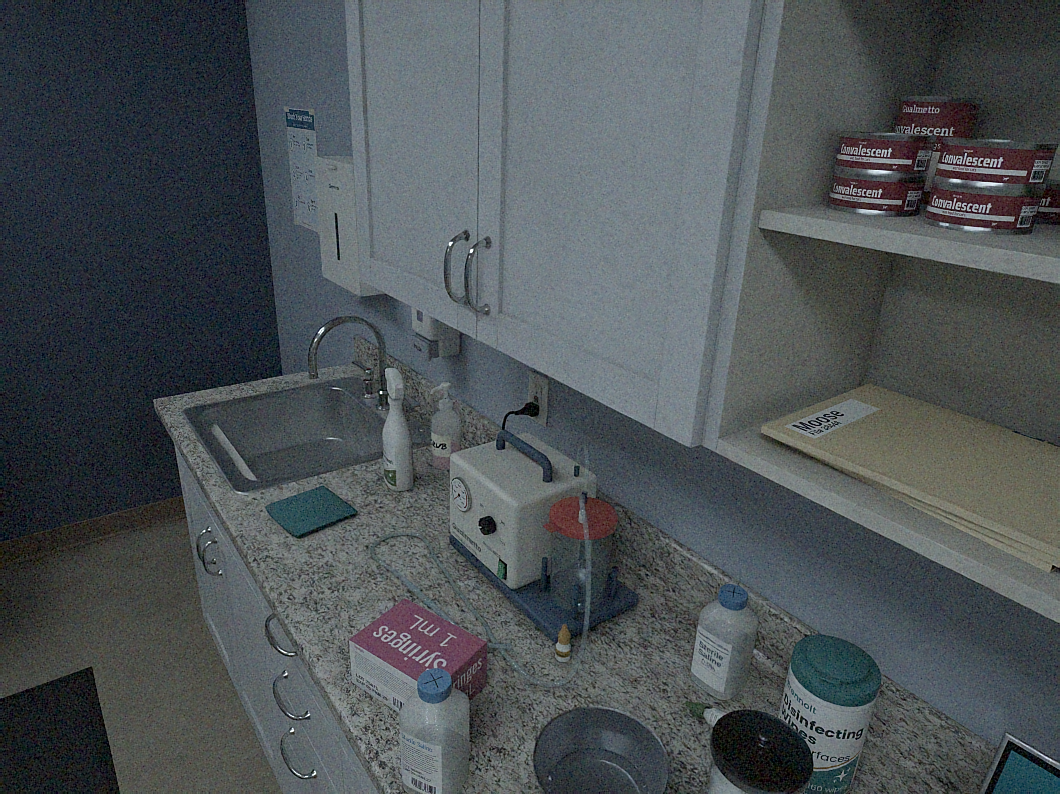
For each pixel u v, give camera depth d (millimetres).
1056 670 838
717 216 703
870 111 757
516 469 1302
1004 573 572
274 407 2112
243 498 1575
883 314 912
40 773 1929
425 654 1039
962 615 916
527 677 1119
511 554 1236
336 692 1076
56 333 2621
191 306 2870
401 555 1403
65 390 2699
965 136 726
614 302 860
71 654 2349
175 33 2540
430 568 1368
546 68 877
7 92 2320
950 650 938
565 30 837
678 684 1118
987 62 766
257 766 1988
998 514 611
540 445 1397
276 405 2114
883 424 780
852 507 668
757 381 796
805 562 1097
